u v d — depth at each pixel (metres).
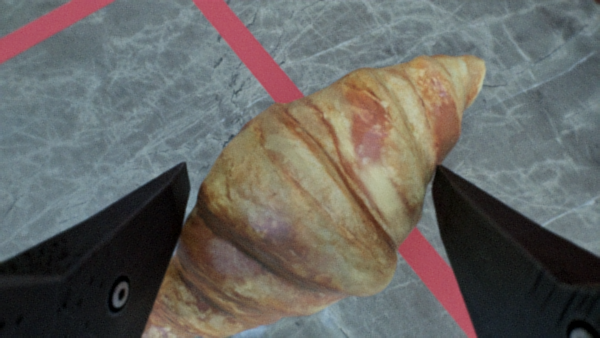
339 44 0.222
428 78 0.122
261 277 0.111
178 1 0.229
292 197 0.103
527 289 0.081
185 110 0.208
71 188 0.195
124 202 0.101
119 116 0.207
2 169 0.197
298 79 0.215
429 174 0.123
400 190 0.113
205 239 0.115
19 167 0.197
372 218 0.111
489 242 0.094
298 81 0.214
